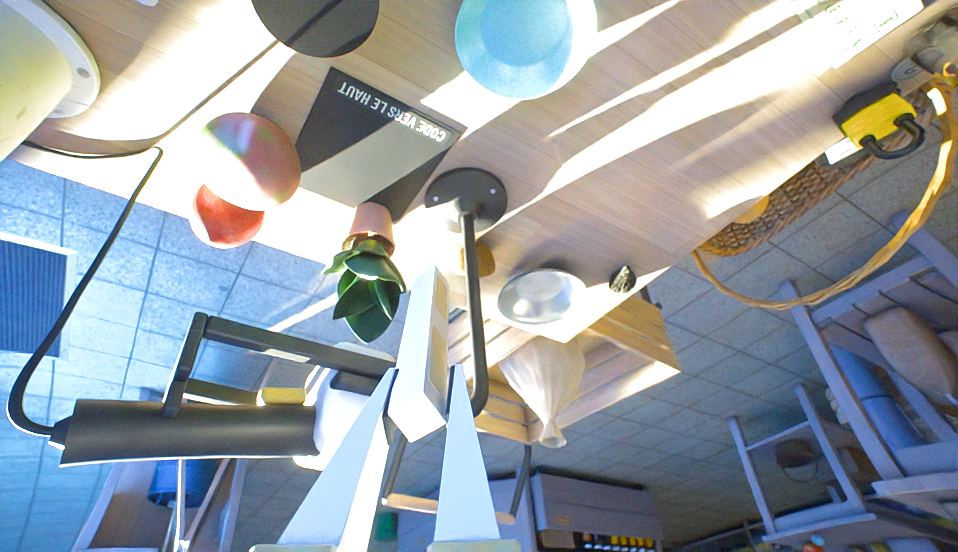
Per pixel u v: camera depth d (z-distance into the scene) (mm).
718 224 654
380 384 221
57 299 2115
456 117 515
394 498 1289
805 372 3004
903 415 2464
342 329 2403
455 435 187
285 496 4170
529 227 639
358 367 340
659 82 497
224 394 365
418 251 662
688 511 5226
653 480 4363
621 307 1233
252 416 316
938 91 698
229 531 2569
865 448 1847
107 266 1989
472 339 476
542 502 3699
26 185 1677
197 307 2217
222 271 2049
